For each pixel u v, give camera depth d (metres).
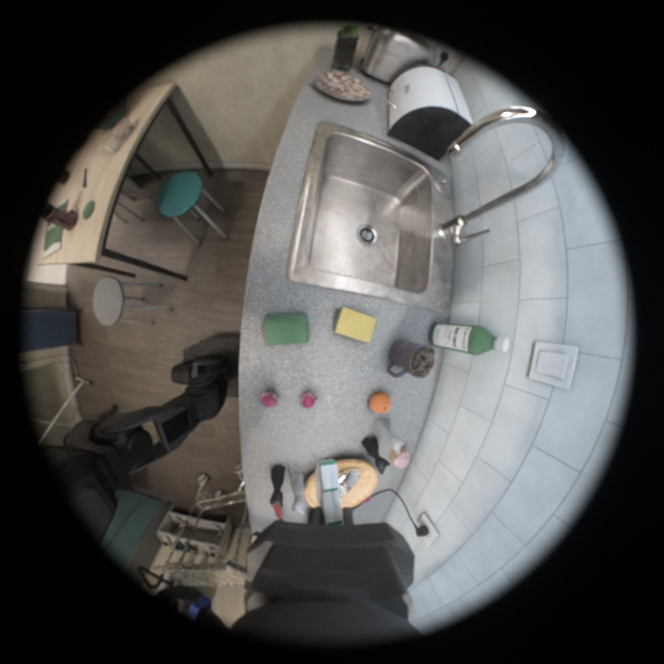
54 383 0.597
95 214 0.298
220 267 1.090
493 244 0.300
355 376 0.408
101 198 0.293
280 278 0.346
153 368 1.055
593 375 0.102
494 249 0.299
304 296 0.361
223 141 0.713
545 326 0.192
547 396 0.173
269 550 0.061
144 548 0.585
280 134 0.714
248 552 0.062
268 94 0.443
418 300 0.416
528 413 0.201
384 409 0.381
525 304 0.233
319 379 0.391
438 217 0.401
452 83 0.186
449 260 0.423
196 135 0.612
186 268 1.033
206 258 1.058
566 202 0.117
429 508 0.355
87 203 0.268
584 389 0.112
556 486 0.106
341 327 0.349
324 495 0.126
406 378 0.441
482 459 0.268
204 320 1.113
